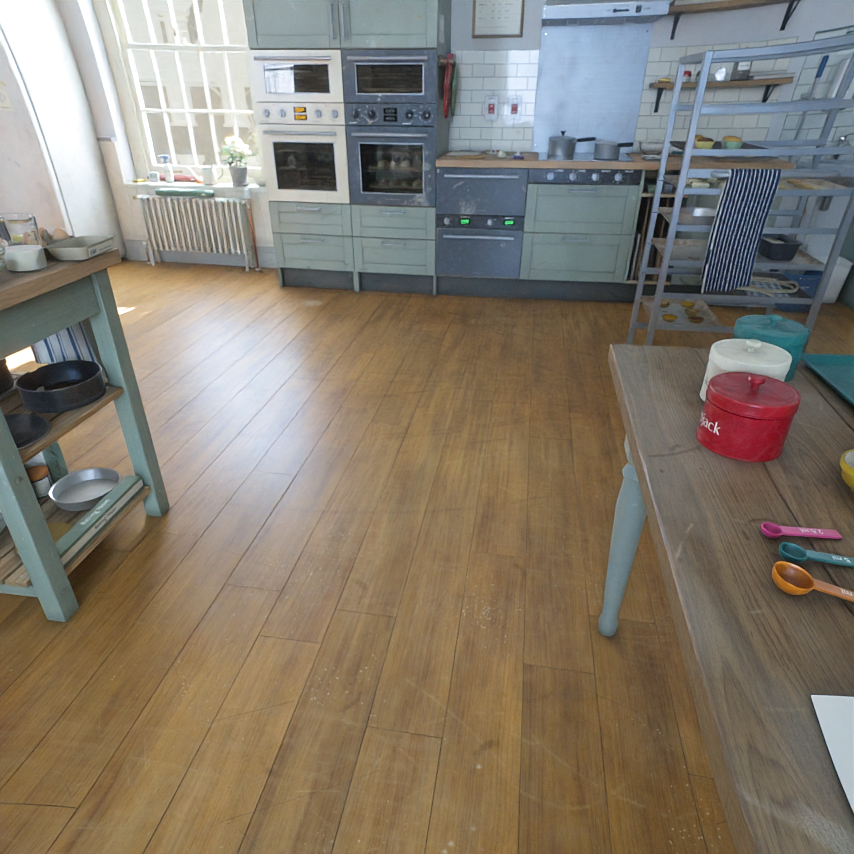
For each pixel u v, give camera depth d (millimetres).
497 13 3991
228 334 3674
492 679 1524
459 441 2555
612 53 3991
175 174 4965
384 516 2099
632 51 3969
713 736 551
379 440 2562
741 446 923
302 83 4303
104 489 2018
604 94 4107
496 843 1197
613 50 3983
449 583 1815
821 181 2472
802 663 605
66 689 1504
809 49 2056
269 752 1359
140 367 3230
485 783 1299
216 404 2855
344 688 1502
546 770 1324
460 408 2826
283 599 1761
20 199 4514
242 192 4804
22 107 4191
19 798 1292
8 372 1793
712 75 3961
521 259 4144
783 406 884
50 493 1938
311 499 2189
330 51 3737
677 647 1615
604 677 1532
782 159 4123
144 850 1196
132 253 5200
